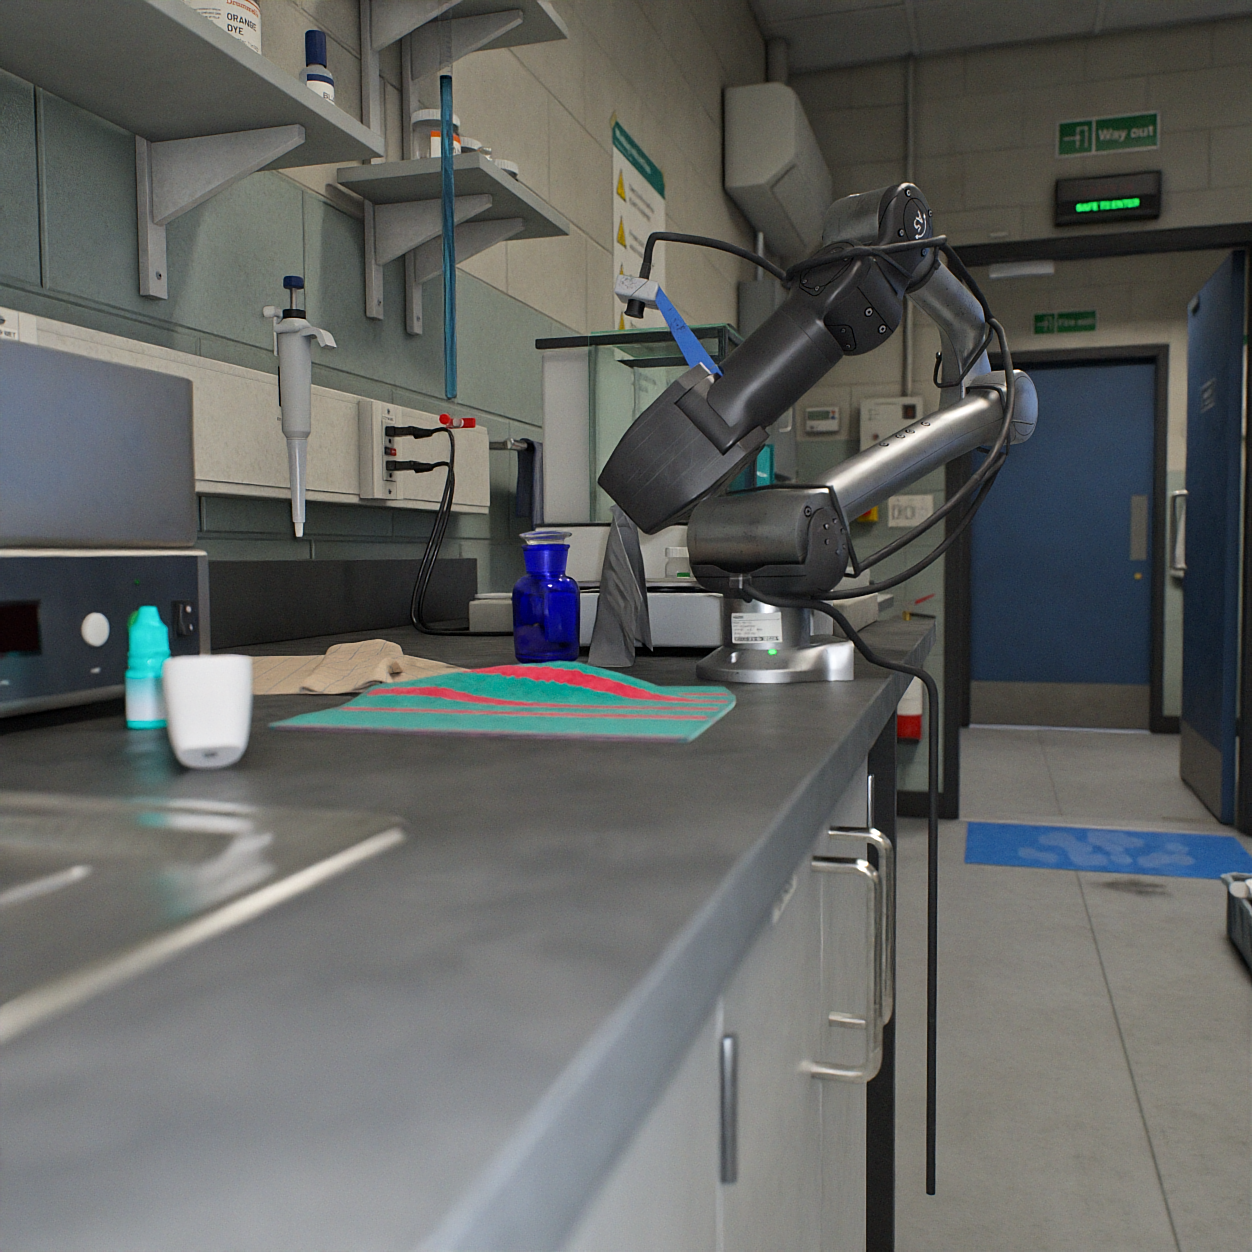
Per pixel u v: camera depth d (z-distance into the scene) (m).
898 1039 2.426
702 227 3.289
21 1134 0.189
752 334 0.951
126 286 1.103
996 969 2.830
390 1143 0.185
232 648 1.210
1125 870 3.688
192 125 1.071
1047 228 4.226
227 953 0.275
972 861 3.809
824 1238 0.789
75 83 0.974
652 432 0.943
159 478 0.720
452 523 1.776
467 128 1.815
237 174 1.090
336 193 1.454
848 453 4.470
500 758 0.538
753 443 0.936
